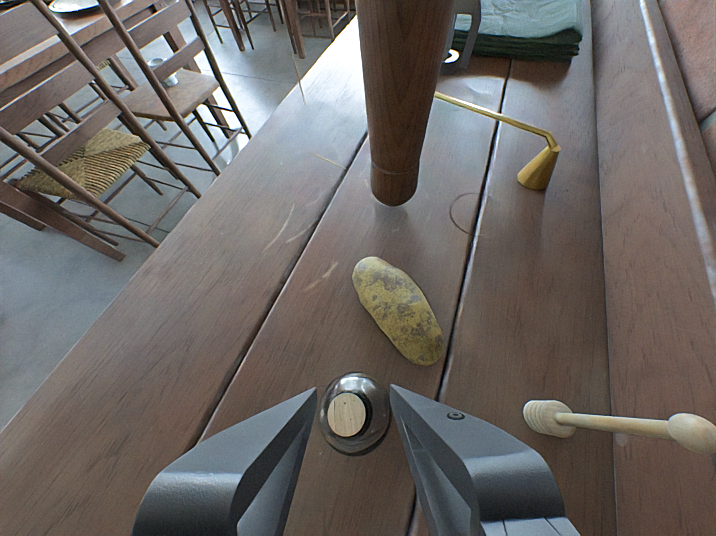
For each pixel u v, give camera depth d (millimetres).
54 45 915
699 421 88
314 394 124
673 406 142
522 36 384
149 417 197
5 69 838
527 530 53
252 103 2002
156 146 1125
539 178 270
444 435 74
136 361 218
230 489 55
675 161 189
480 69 399
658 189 197
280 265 254
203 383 207
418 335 182
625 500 152
